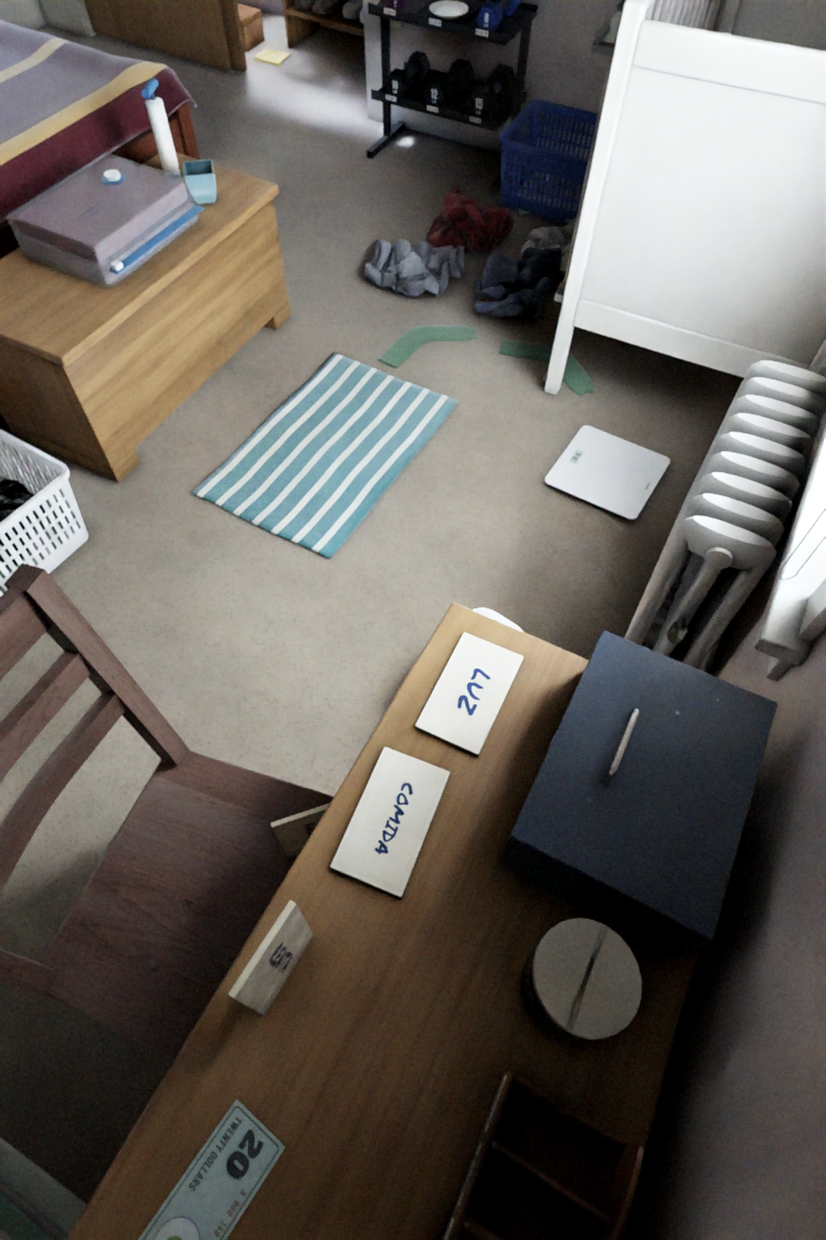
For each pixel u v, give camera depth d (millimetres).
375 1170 718
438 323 2684
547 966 713
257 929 835
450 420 2400
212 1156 723
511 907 850
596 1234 658
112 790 1697
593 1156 721
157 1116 741
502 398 2461
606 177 1906
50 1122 1357
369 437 2345
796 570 1088
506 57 3096
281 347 2599
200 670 1873
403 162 3324
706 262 1944
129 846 1177
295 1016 788
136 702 1097
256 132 3458
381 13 2892
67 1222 1196
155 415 2253
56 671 944
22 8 3919
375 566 2064
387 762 939
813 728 857
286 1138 731
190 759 1259
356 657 1898
